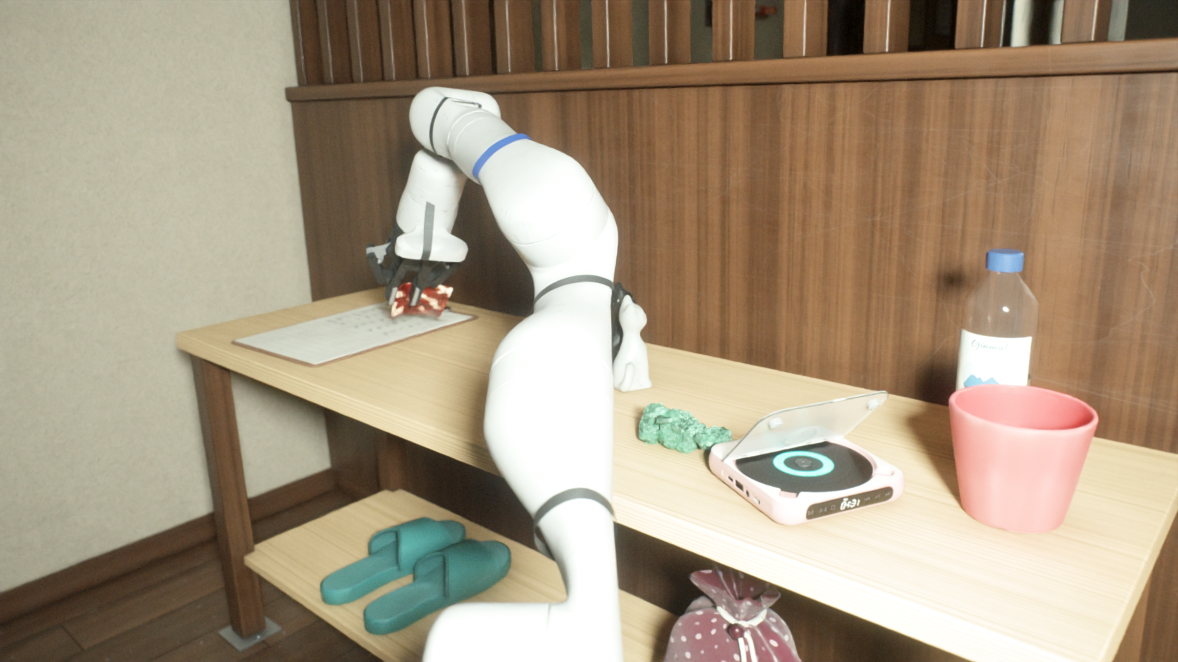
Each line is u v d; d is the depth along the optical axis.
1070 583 0.607
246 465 1.869
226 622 1.529
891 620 0.602
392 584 1.350
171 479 1.747
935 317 0.987
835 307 1.070
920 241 0.981
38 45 1.464
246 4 1.724
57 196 1.518
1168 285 0.827
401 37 1.590
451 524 1.475
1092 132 0.844
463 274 1.547
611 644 0.452
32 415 1.538
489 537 1.487
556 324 0.616
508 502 1.595
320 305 1.514
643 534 1.376
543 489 0.533
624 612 1.259
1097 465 0.792
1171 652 0.892
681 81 1.141
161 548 1.745
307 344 1.256
